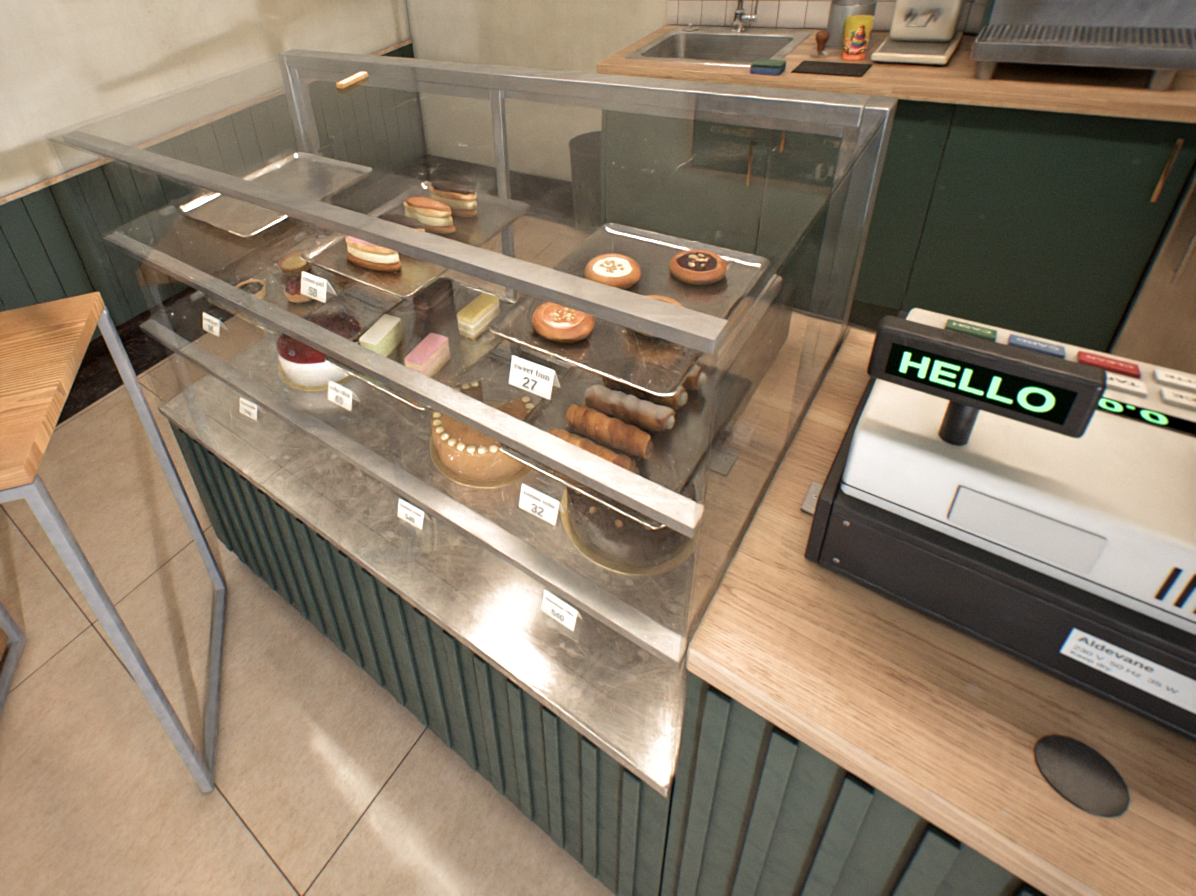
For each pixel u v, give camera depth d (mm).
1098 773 570
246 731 1566
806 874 766
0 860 1413
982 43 1869
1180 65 1645
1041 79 1876
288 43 3357
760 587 748
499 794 1395
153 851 1391
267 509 1460
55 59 2581
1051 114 1816
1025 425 655
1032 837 543
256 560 1750
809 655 682
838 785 664
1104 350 1972
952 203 2057
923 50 2100
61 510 2233
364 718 1556
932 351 619
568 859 1291
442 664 1215
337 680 1638
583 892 1248
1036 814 555
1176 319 1805
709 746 765
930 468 642
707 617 728
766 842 776
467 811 1378
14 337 1296
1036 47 1801
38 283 2723
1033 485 599
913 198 2120
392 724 1537
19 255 2643
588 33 3233
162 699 1300
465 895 1266
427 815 1381
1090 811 550
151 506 2195
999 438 646
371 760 1480
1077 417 566
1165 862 521
